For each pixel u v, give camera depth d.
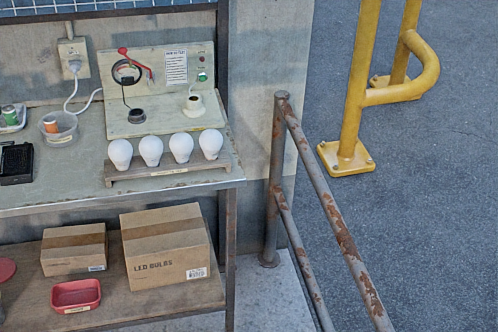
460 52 3.753
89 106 1.720
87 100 1.807
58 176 1.496
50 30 1.634
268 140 2.076
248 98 1.936
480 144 3.068
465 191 2.800
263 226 2.371
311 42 3.781
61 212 2.083
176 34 1.727
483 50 3.782
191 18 1.704
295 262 2.446
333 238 2.551
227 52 1.758
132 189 1.471
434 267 2.452
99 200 1.450
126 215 1.940
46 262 1.907
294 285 2.356
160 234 1.883
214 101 1.732
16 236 2.111
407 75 3.532
